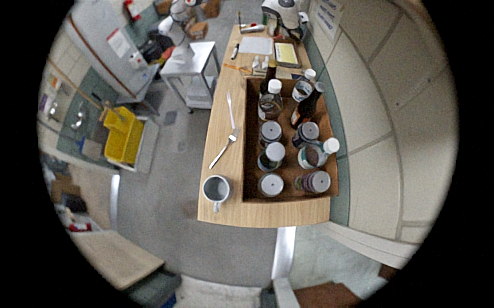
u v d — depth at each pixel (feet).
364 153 0.946
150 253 2.776
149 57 4.813
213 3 8.463
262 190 1.070
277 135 1.254
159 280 1.834
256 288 2.418
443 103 0.186
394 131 0.619
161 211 3.661
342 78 1.335
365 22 0.743
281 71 2.017
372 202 0.704
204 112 5.221
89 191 3.502
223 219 1.287
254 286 2.474
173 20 2.090
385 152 0.690
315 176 0.981
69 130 1.825
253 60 2.235
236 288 2.420
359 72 1.014
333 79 1.547
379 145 0.766
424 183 0.274
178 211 3.712
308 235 3.292
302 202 1.339
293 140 1.495
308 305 1.255
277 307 1.368
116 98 4.119
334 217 1.186
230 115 1.808
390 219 0.451
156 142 4.741
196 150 4.611
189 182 4.151
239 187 1.441
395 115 0.608
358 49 0.967
